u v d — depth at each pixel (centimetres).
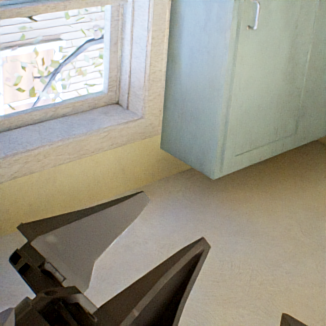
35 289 46.5
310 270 243.9
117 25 259.7
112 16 256.4
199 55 250.8
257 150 272.6
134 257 239.0
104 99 269.3
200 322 213.6
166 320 41.4
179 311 41.4
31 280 47.3
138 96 264.6
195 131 263.0
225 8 236.0
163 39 256.9
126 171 272.3
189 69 256.4
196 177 293.1
